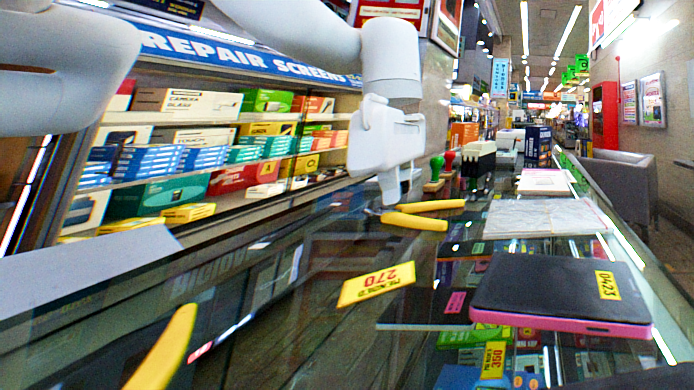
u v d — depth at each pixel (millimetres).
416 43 354
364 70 307
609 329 146
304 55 260
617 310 155
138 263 369
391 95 300
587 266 200
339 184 1524
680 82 2276
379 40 311
